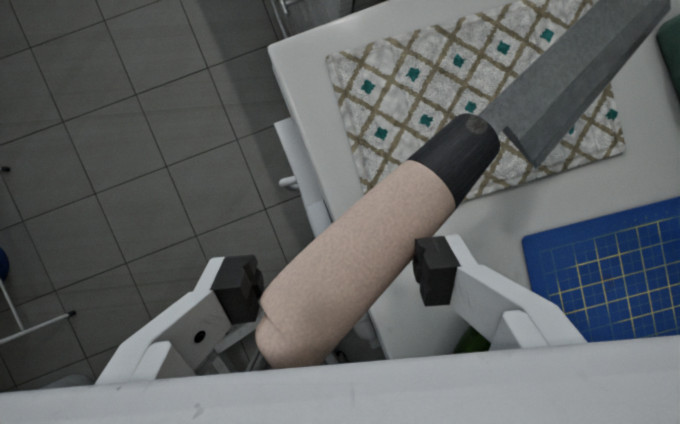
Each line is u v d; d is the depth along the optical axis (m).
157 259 1.125
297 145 0.374
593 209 0.310
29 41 1.066
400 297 0.305
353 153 0.292
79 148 1.092
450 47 0.291
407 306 0.306
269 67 1.109
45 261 1.107
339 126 0.294
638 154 0.310
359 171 0.293
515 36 0.294
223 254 1.136
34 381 1.127
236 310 0.089
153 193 1.113
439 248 0.088
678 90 0.303
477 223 0.305
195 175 1.116
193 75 1.098
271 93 1.114
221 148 1.116
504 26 0.293
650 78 0.306
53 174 1.093
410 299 0.306
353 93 0.289
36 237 1.101
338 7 0.341
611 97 0.301
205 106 1.106
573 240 0.307
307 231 1.147
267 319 0.088
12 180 1.087
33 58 1.069
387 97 0.291
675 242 0.313
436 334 0.309
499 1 0.295
